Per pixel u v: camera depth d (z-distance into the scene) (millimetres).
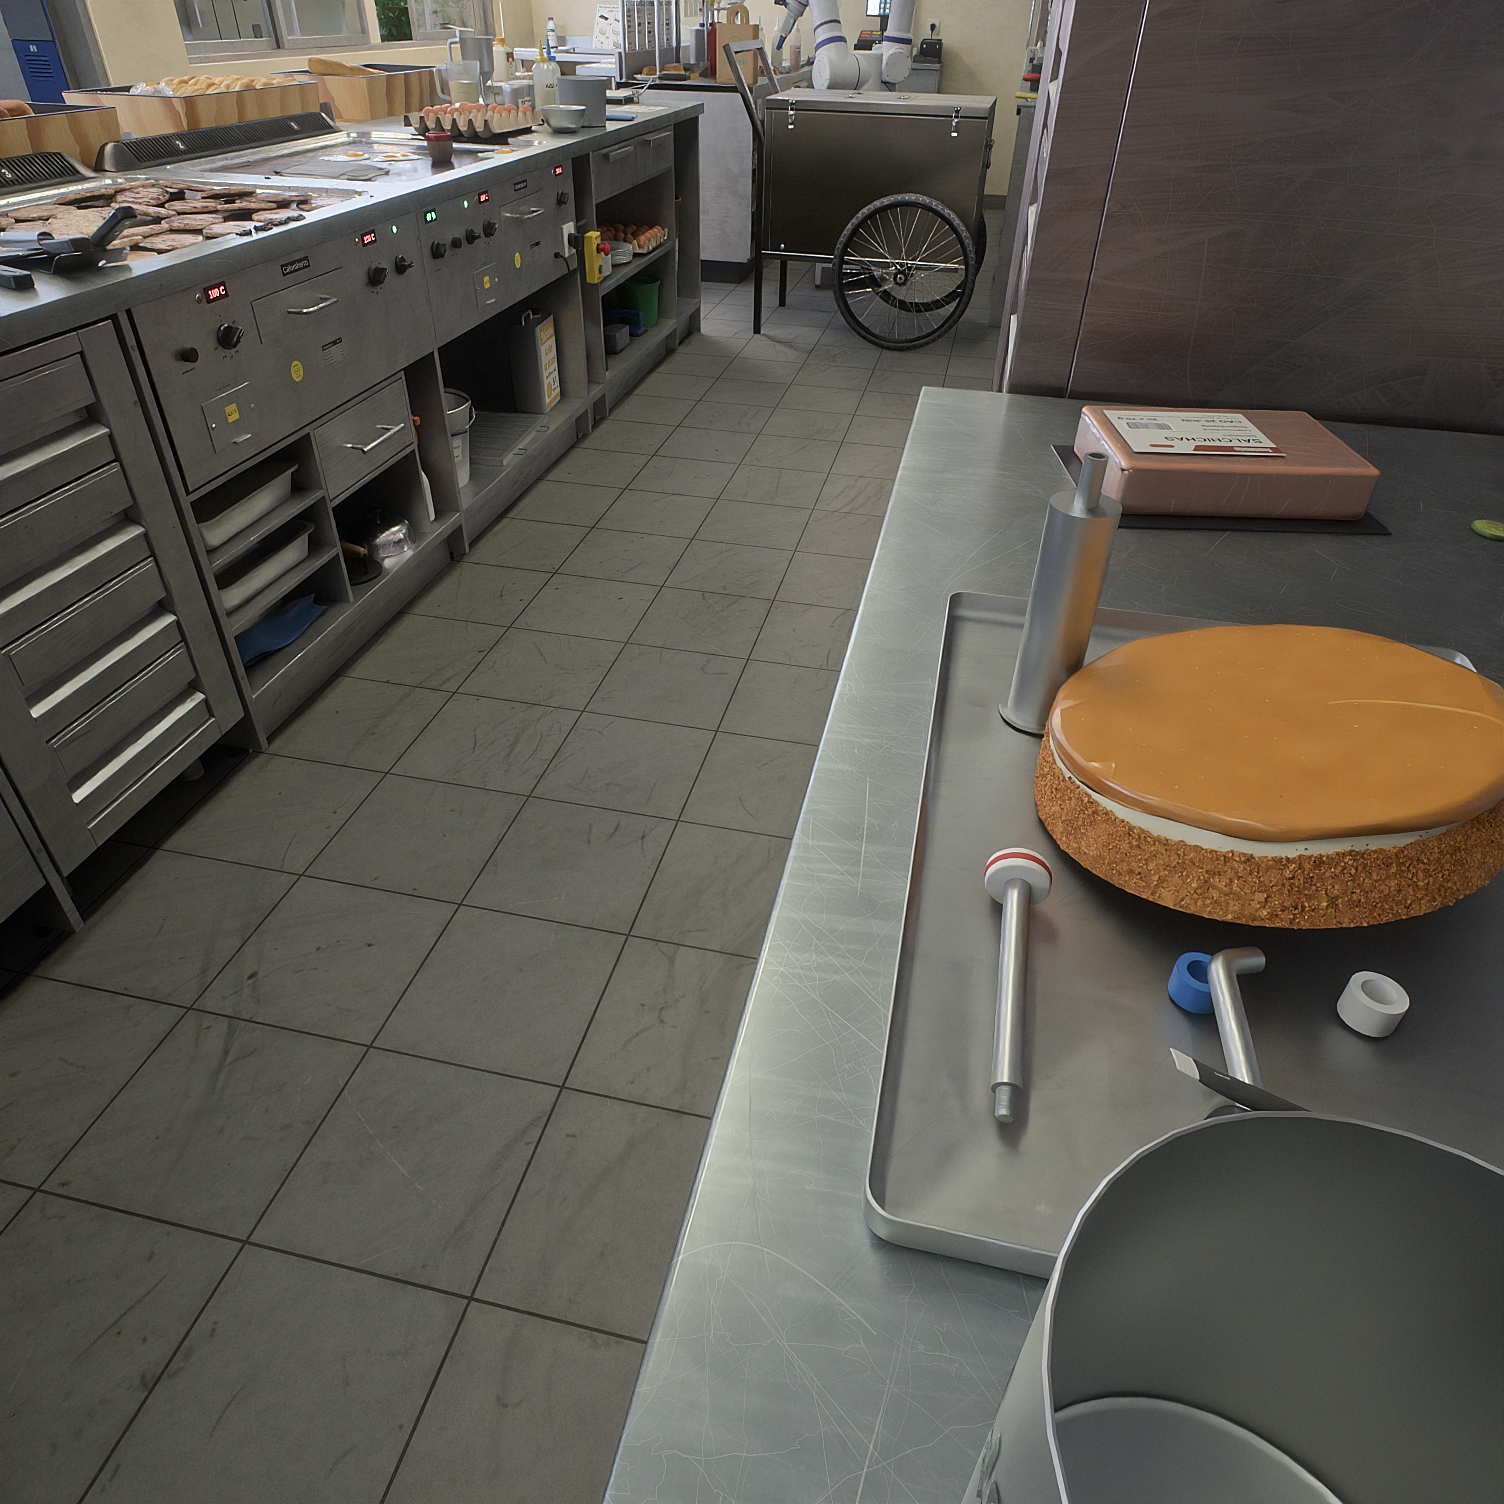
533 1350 1168
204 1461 1075
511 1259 1251
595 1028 1532
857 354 4451
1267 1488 294
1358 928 475
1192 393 1099
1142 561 787
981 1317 333
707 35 5356
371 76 3381
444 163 2735
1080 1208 362
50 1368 1144
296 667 2082
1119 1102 397
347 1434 1097
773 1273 343
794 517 3047
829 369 4263
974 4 6918
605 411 3634
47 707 1519
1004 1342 327
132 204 2086
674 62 6042
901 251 4312
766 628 2509
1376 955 461
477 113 3155
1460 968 456
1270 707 493
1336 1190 237
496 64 3972
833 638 2477
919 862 503
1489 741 439
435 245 2348
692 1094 1443
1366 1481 280
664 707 2223
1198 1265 264
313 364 1994
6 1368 1143
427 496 2574
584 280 3384
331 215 1950
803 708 2231
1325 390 1069
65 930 1629
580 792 1982
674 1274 343
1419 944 467
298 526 2131
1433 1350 247
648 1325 1192
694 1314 332
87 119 2332
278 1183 1324
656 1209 1306
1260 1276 264
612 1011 1558
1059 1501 167
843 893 489
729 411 3810
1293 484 828
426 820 1906
